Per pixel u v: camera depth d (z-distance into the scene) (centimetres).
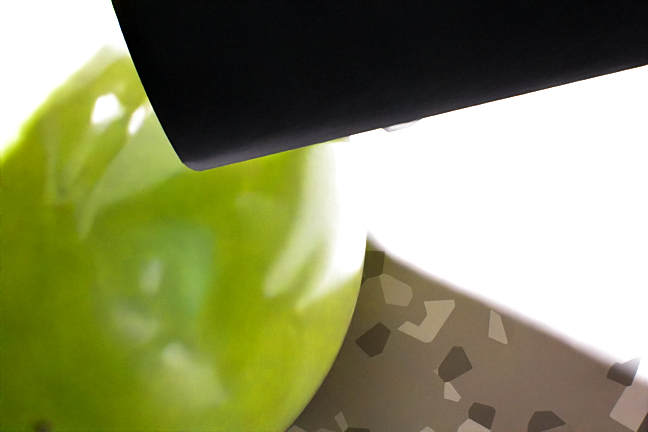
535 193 12.8
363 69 5.4
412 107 5.6
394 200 13.1
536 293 12.7
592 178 12.8
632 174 12.7
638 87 12.8
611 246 12.6
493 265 12.8
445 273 12.9
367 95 5.5
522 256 12.8
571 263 12.7
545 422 12.5
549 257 12.7
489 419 12.6
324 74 5.4
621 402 12.4
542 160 12.9
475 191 12.9
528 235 12.8
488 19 5.3
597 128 12.8
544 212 12.8
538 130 12.9
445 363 12.8
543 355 12.6
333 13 5.2
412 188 13.1
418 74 5.4
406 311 12.9
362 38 5.3
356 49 5.3
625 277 12.6
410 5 5.2
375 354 12.9
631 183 12.7
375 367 12.9
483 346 12.7
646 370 12.4
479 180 13.0
